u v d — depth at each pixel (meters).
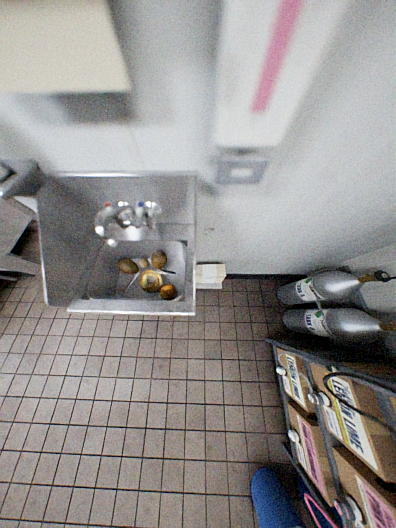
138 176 0.324
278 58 0.133
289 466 0.819
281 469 0.814
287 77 0.144
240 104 0.164
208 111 0.230
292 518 0.605
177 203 0.402
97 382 0.995
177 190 0.359
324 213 0.459
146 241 0.473
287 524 0.585
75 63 0.156
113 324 1.154
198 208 0.446
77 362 1.047
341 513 0.457
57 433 0.888
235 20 0.117
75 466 0.829
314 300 0.892
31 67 0.159
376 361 0.675
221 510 0.756
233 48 0.129
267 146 0.206
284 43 0.126
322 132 0.254
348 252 0.742
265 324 1.139
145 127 0.251
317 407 0.611
